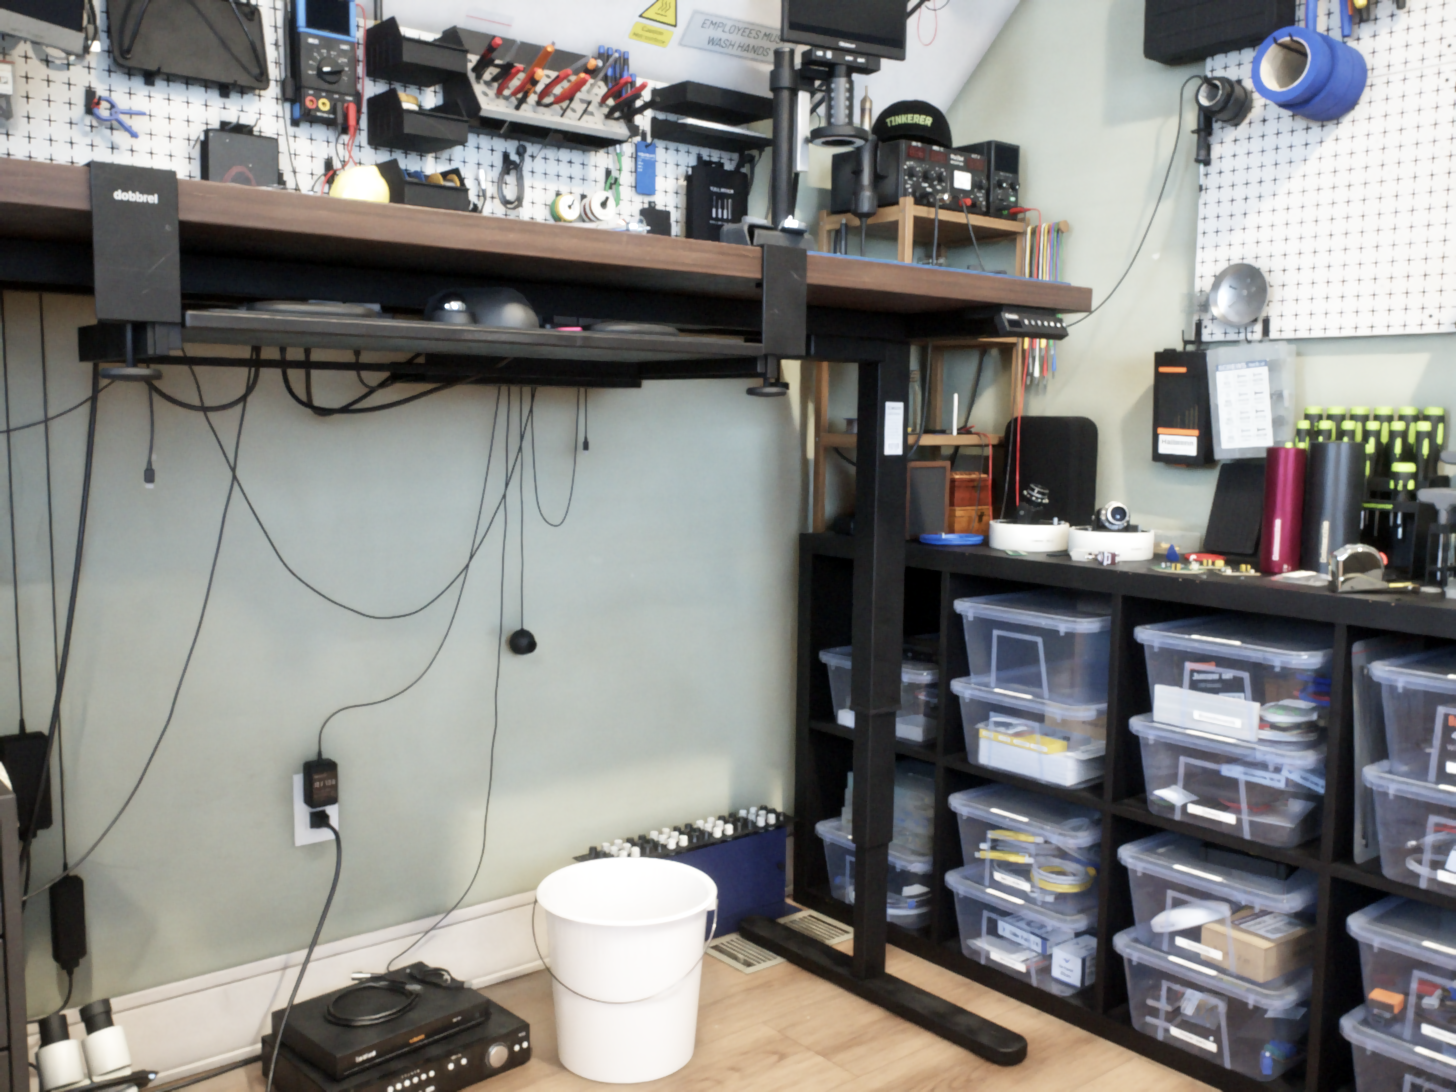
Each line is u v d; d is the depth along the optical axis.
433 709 2.172
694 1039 2.023
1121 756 2.067
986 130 2.682
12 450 1.739
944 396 2.811
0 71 1.650
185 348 1.868
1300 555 2.093
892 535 2.160
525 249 1.353
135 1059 1.899
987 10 2.579
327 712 2.054
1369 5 2.037
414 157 2.039
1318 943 1.810
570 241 1.386
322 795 2.017
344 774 2.081
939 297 1.765
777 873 2.568
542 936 2.335
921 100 2.480
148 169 1.109
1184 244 2.351
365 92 1.979
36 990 1.819
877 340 2.068
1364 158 2.075
